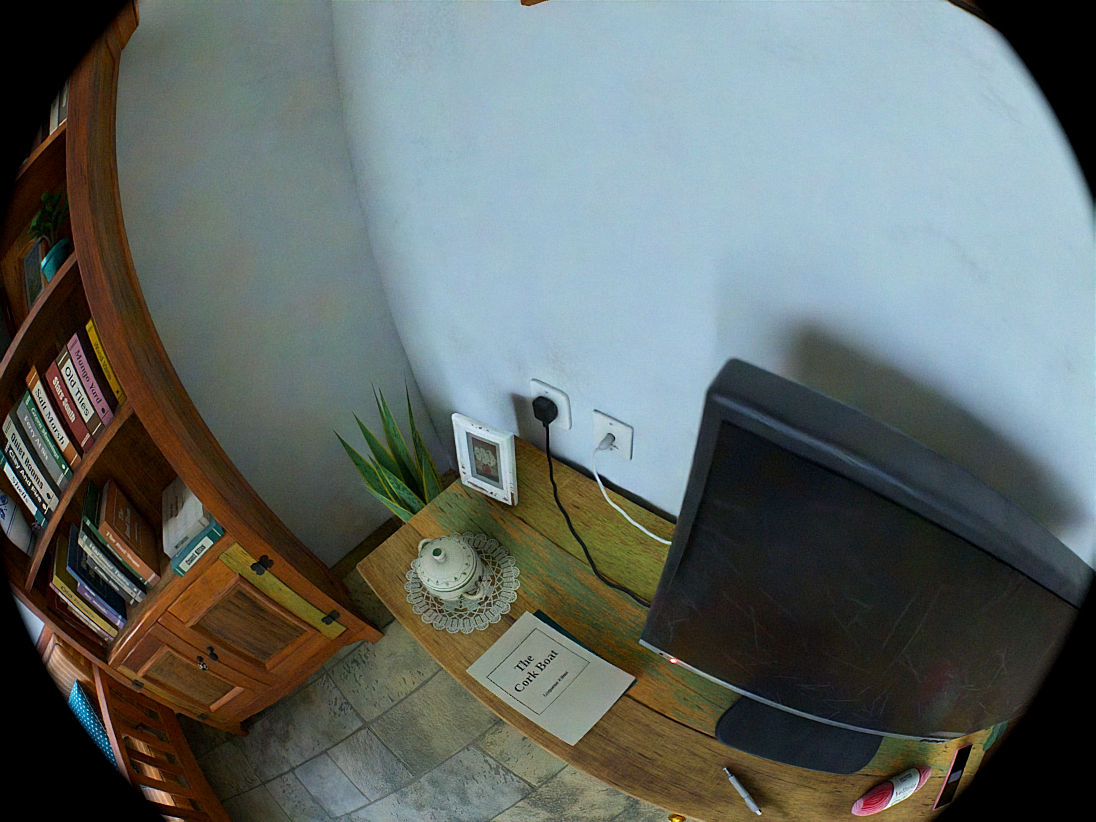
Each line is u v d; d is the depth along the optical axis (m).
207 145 0.403
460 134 0.478
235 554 0.532
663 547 0.598
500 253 0.580
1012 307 0.111
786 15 0.136
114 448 0.383
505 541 0.645
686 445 0.542
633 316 0.482
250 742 0.479
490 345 0.747
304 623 0.703
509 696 0.408
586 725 0.363
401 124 0.541
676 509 0.641
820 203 0.248
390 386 1.087
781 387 0.155
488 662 0.451
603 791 0.543
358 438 1.054
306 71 0.492
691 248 0.374
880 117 0.147
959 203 0.127
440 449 1.331
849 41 0.113
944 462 0.100
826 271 0.281
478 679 0.430
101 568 0.218
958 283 0.167
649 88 0.285
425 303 0.835
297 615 0.688
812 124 0.205
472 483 0.729
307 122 0.582
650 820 0.425
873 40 0.091
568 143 0.388
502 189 0.498
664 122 0.303
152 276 0.423
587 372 0.603
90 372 0.226
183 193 0.412
